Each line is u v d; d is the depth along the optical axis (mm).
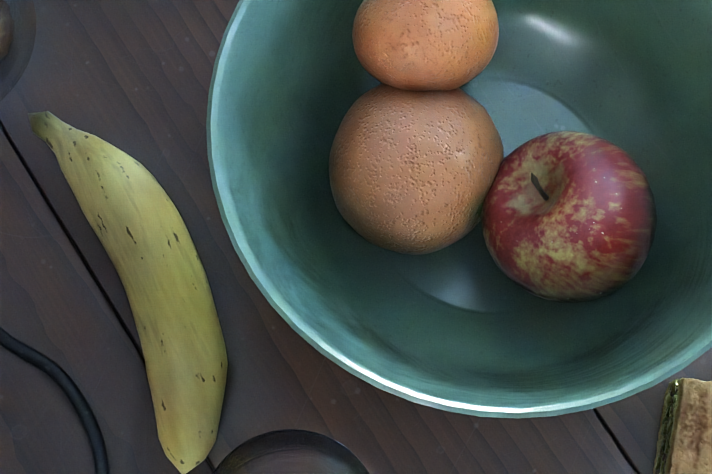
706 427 699
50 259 750
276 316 743
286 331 741
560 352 711
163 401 704
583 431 729
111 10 784
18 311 743
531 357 712
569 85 761
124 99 771
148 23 782
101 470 715
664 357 647
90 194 727
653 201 696
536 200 694
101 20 782
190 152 764
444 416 730
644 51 739
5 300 744
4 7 769
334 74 742
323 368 736
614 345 695
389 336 709
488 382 678
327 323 666
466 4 681
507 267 693
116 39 780
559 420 730
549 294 694
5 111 769
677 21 717
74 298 745
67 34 780
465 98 701
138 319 716
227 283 747
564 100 763
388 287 733
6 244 751
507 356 713
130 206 719
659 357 650
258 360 737
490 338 723
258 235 669
